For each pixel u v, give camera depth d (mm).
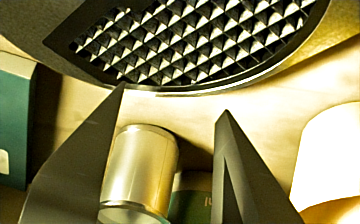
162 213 322
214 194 183
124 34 256
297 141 336
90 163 140
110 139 151
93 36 261
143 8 234
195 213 371
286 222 151
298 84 284
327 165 264
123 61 285
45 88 333
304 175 279
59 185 125
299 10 235
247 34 241
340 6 210
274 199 158
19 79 301
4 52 303
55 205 116
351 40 245
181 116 334
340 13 213
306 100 295
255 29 237
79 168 136
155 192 322
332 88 281
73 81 320
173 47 257
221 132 187
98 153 144
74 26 253
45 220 114
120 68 282
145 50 271
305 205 261
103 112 159
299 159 300
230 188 178
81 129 149
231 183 179
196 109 324
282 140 338
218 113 323
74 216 116
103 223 342
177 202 383
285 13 224
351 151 259
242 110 316
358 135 265
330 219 331
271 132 331
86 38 271
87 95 332
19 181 447
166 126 348
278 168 372
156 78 285
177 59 263
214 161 188
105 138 150
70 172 134
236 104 311
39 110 360
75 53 273
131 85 289
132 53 278
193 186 386
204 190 383
